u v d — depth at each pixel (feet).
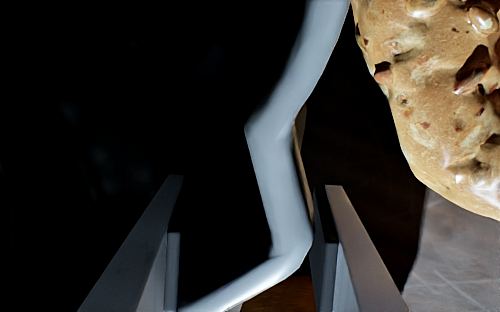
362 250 0.411
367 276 0.377
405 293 0.768
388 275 0.380
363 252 0.409
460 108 0.617
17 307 0.774
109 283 0.350
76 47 0.752
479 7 0.592
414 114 0.626
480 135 0.625
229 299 0.451
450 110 0.617
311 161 0.755
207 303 0.455
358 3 0.633
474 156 0.630
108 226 0.762
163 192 0.490
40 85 0.769
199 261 0.492
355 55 0.717
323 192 0.518
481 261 0.740
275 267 0.438
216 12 0.708
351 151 0.743
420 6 0.598
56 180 0.819
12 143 0.809
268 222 0.439
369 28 0.624
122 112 0.775
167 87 0.736
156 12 0.742
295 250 0.433
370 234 0.761
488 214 0.653
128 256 0.382
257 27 0.669
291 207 0.426
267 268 0.440
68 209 0.813
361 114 0.731
